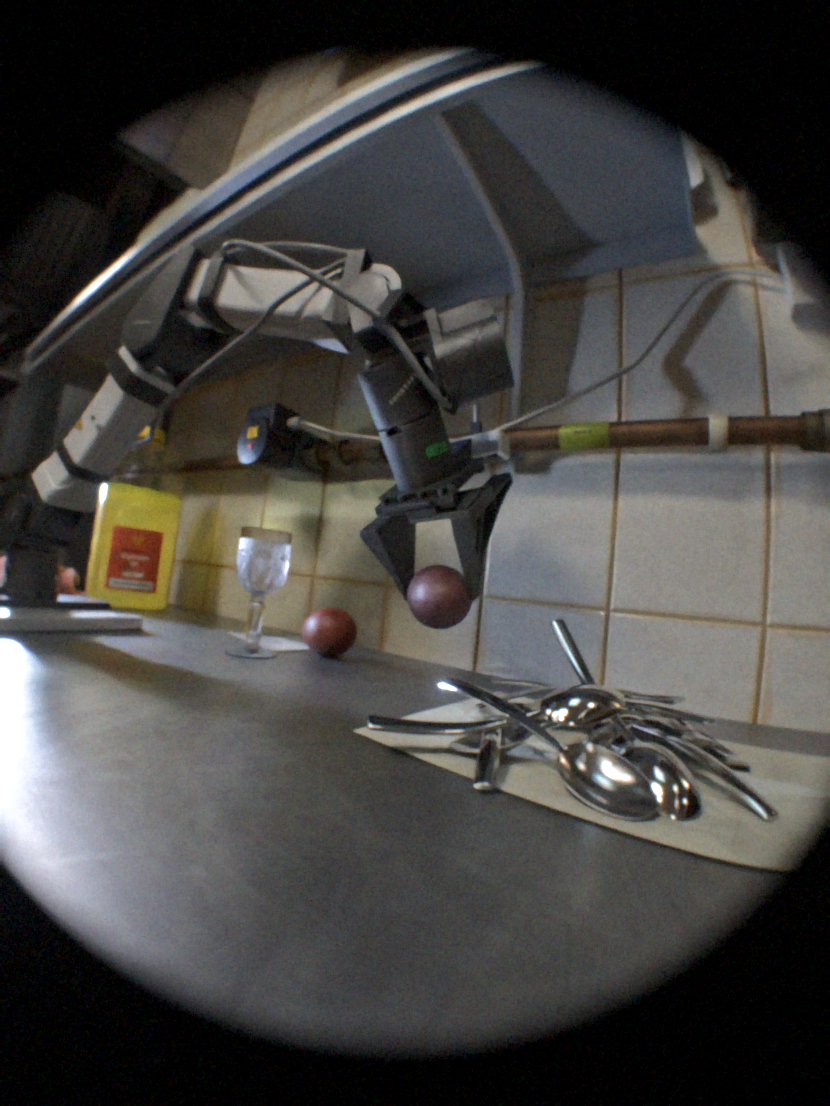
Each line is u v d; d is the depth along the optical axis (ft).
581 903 0.414
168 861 0.410
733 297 1.440
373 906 0.392
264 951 0.316
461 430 2.014
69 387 4.455
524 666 1.722
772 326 1.360
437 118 1.209
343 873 0.439
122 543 2.357
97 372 3.473
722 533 1.404
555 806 0.636
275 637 2.061
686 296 1.501
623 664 1.528
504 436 1.438
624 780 0.671
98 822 0.449
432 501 1.162
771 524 1.326
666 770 0.651
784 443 1.203
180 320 1.427
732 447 1.412
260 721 0.893
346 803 0.597
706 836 0.548
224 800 0.557
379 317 1.058
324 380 2.567
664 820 0.599
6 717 0.669
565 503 1.714
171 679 1.112
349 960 0.320
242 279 1.345
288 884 0.409
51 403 4.627
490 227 1.699
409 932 0.361
